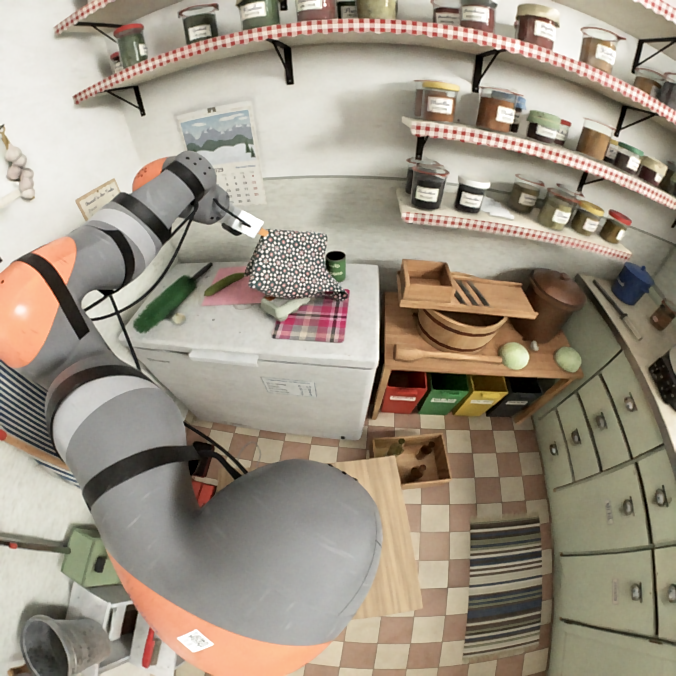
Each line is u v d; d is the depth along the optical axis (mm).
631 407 681
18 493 476
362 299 968
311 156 871
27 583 374
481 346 1024
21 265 212
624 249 673
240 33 386
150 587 125
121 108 689
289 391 1029
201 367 979
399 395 1357
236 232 629
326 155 862
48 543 523
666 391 534
